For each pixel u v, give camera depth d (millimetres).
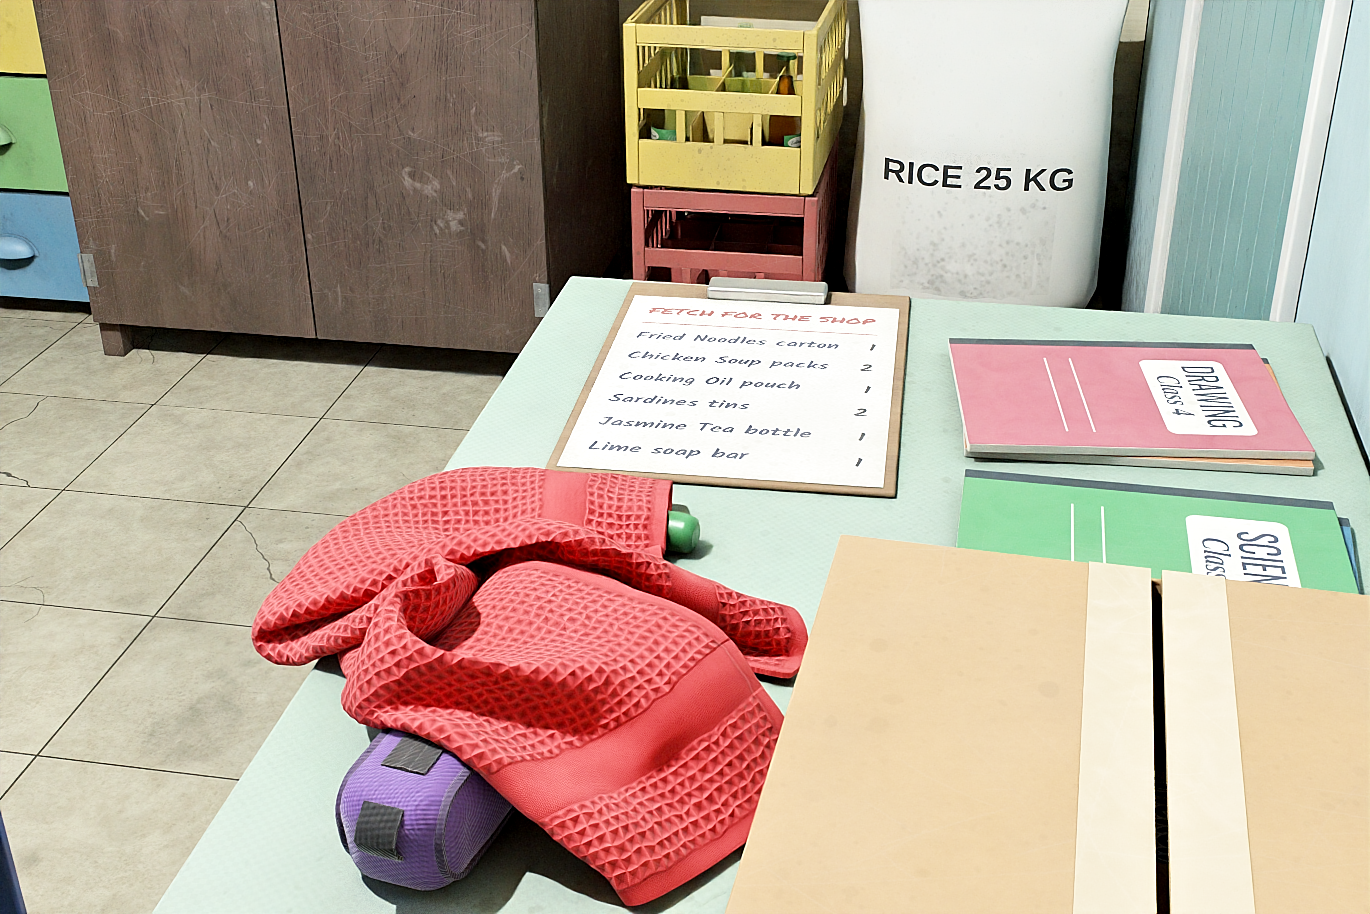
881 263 2826
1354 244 1164
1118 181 3033
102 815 1853
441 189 2661
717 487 995
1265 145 1571
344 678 825
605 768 703
